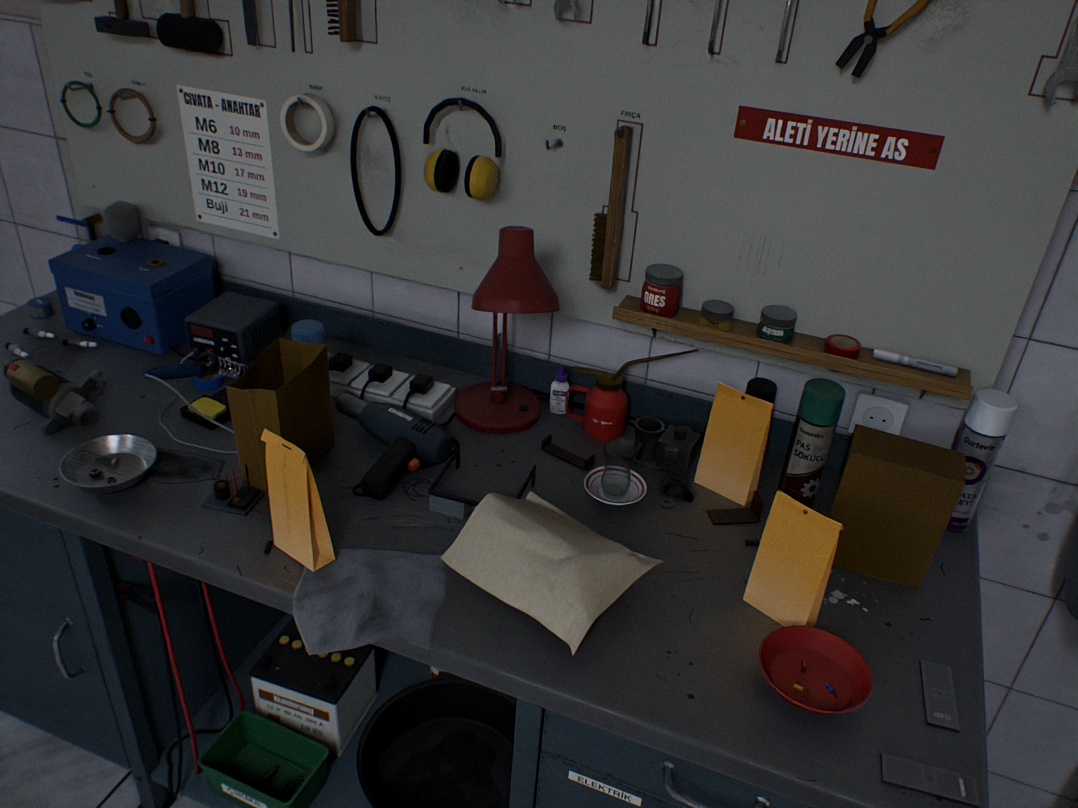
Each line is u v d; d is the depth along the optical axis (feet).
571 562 4.020
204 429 5.305
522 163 5.088
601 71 4.669
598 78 4.693
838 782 3.518
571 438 5.452
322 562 4.333
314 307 6.276
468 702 6.532
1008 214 4.266
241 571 4.315
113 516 4.599
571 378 5.742
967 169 4.239
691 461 5.157
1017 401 4.785
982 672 4.048
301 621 4.155
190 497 4.764
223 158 5.872
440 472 4.860
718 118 4.560
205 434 5.262
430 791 6.071
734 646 4.092
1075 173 4.081
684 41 4.443
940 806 3.454
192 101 5.746
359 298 6.149
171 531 4.528
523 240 4.342
